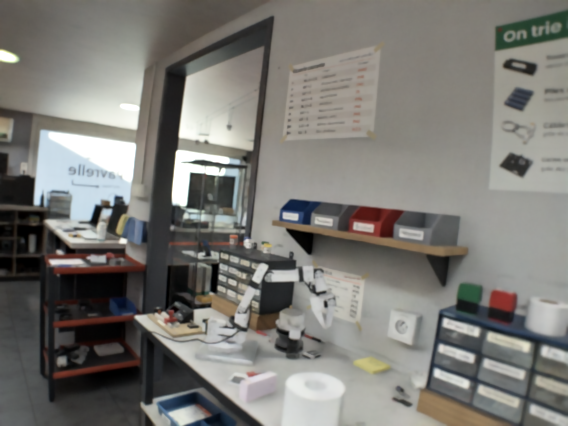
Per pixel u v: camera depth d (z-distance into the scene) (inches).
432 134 38.76
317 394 26.18
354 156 46.59
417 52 40.15
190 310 48.63
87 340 101.01
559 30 29.23
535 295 30.45
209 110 154.43
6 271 167.29
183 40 81.11
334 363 41.22
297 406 25.97
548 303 26.21
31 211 183.22
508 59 32.56
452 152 37.03
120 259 99.37
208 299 116.29
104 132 210.51
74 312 89.21
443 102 37.82
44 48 88.31
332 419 26.01
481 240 34.49
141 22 72.12
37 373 89.97
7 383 83.03
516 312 31.59
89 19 71.00
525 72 31.39
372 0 44.89
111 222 119.44
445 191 37.52
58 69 106.04
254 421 28.98
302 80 53.97
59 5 65.01
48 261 83.38
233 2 62.22
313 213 43.84
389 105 42.91
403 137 41.44
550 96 29.81
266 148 59.60
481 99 34.73
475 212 35.06
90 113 176.67
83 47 87.18
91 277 100.61
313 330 50.43
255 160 60.87
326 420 25.74
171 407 49.47
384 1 43.52
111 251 103.90
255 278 40.24
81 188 206.86
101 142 211.59
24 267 180.72
